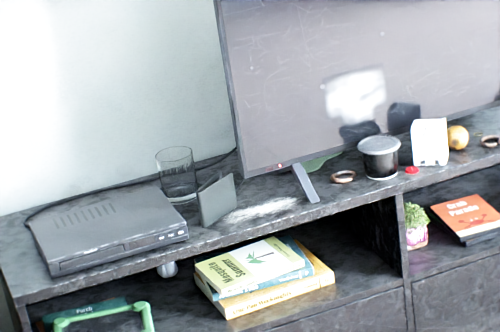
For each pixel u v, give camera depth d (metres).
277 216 2.501
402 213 2.608
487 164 2.630
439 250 2.765
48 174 2.733
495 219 2.805
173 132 2.810
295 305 2.632
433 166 2.618
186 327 2.610
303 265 2.682
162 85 2.758
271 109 2.527
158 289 2.785
